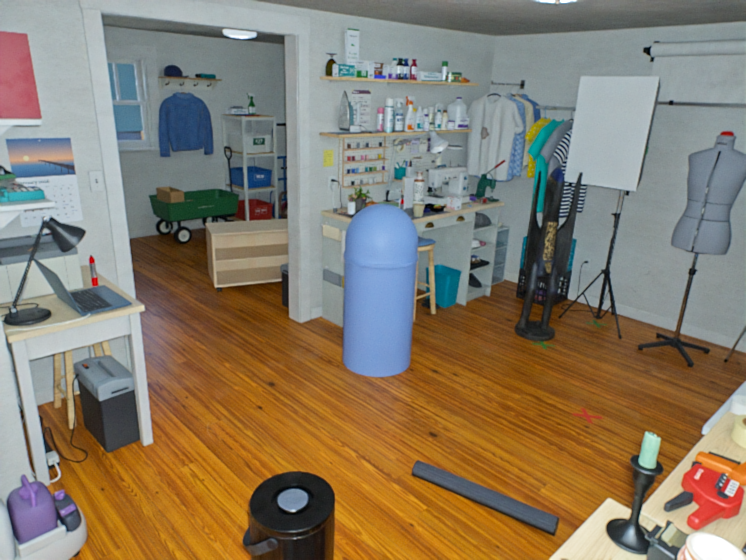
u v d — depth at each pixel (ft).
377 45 13.362
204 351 12.315
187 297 15.330
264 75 22.747
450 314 14.821
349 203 12.621
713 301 13.555
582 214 15.479
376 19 13.137
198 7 10.189
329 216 13.203
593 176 12.507
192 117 20.789
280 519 5.079
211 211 20.701
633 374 12.018
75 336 7.916
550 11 10.999
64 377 9.991
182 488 8.196
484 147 15.664
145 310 14.378
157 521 7.586
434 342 13.149
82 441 9.182
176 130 20.476
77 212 9.729
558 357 12.644
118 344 10.885
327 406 10.374
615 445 9.575
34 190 7.256
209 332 13.250
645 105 11.446
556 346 13.188
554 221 12.714
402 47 13.930
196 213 20.310
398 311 11.114
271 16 11.214
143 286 16.023
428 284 15.439
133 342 8.485
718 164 11.530
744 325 13.192
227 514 7.736
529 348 13.030
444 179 14.269
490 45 16.271
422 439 9.509
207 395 10.605
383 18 12.913
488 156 15.606
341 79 11.944
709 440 4.867
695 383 11.757
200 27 17.124
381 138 14.155
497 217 15.445
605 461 9.150
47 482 8.170
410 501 8.088
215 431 9.531
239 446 9.162
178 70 19.726
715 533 3.848
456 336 13.513
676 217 13.764
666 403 10.947
